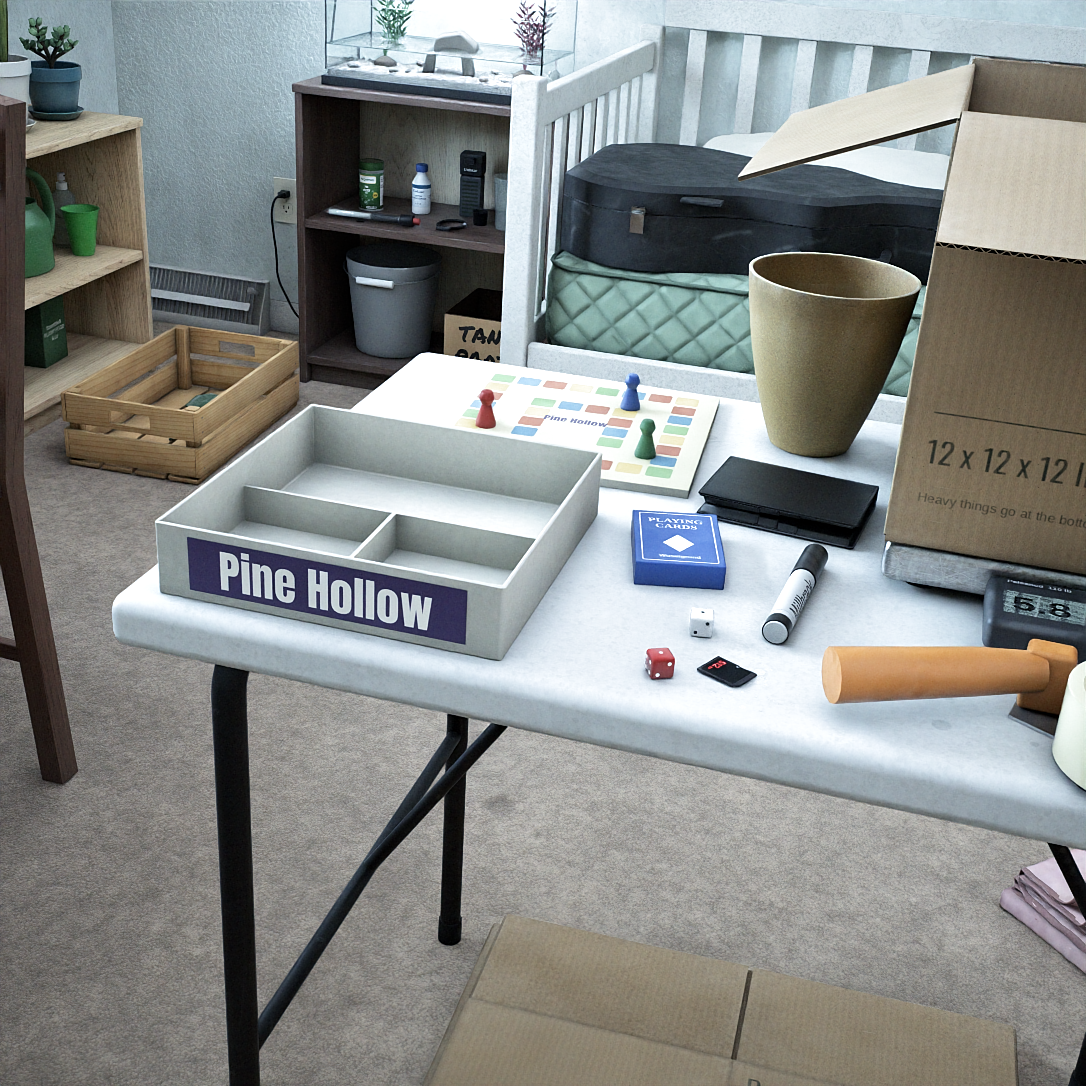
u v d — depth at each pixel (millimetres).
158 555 994
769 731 896
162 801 2000
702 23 3214
